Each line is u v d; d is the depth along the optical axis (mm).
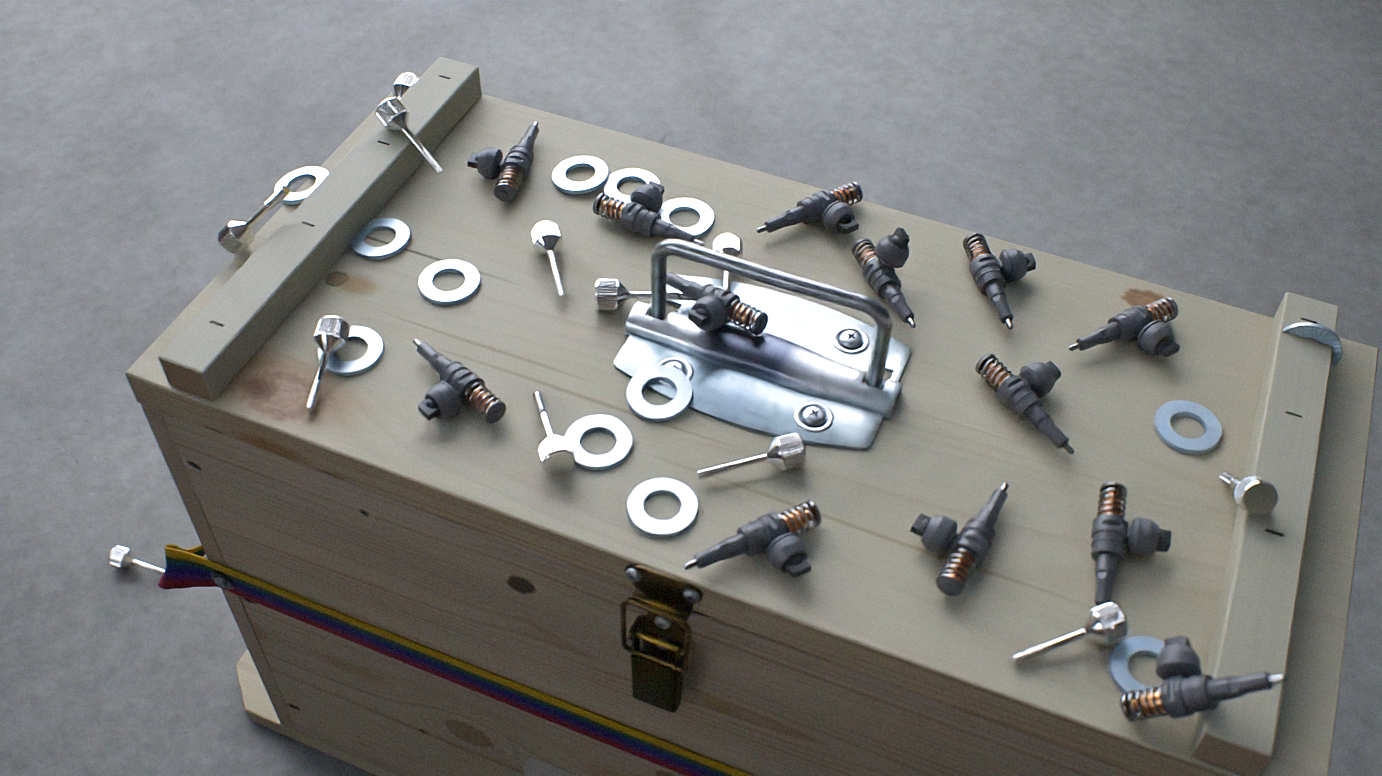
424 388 501
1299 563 436
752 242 557
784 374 501
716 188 579
